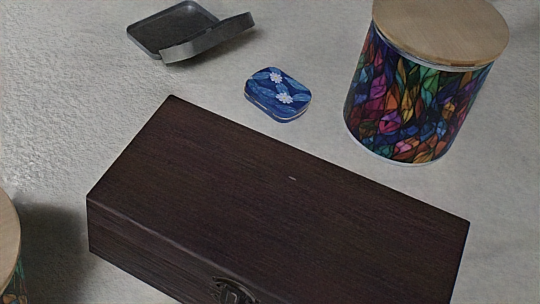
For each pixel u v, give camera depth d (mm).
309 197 433
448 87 472
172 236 408
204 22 696
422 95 483
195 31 684
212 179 444
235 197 433
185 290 432
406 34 473
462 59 452
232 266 392
